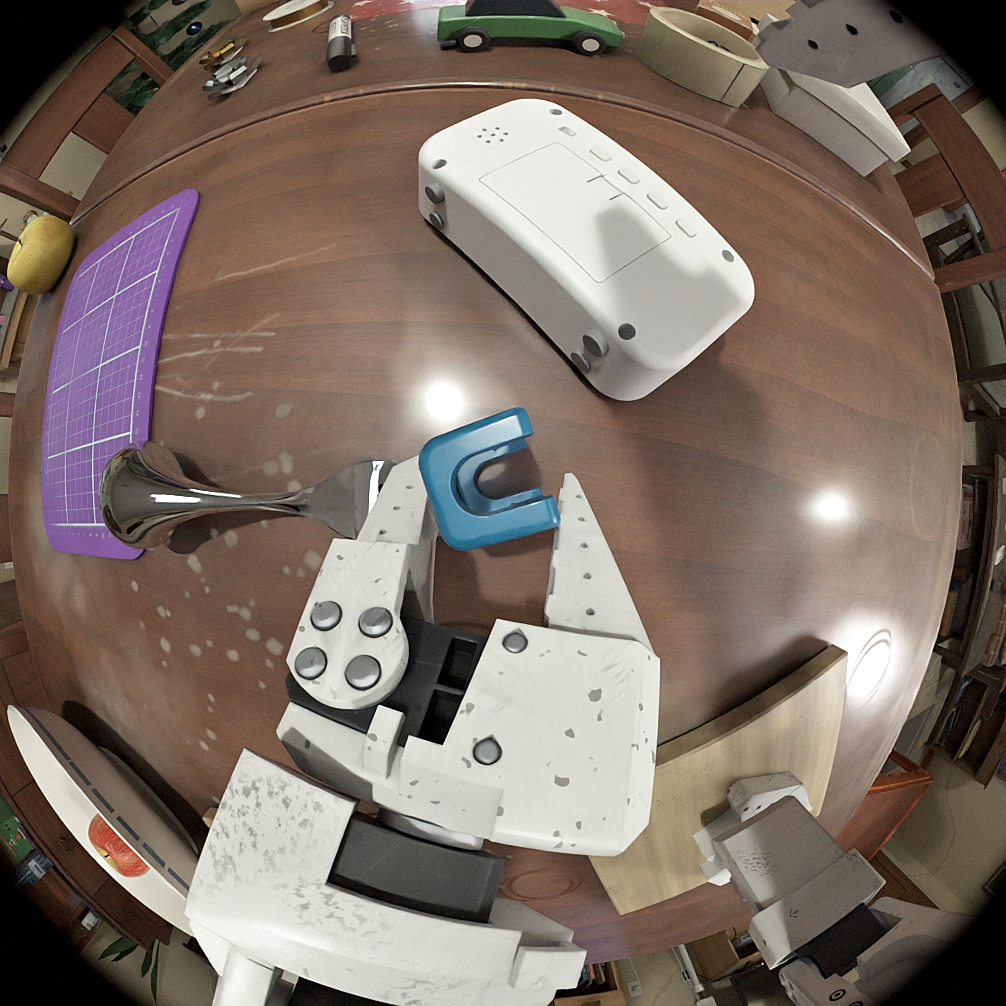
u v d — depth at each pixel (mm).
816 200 143
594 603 79
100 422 132
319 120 129
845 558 156
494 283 142
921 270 148
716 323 106
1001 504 561
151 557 142
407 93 130
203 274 134
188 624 145
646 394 137
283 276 137
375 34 120
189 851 119
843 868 55
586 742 51
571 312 114
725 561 152
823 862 65
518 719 54
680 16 87
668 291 105
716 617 154
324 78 124
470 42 117
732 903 180
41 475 132
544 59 130
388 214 137
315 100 128
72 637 141
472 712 55
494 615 150
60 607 139
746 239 144
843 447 152
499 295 142
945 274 205
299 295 138
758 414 149
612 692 57
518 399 145
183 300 134
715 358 147
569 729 53
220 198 130
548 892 164
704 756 141
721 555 152
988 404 692
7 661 272
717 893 176
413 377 143
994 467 589
